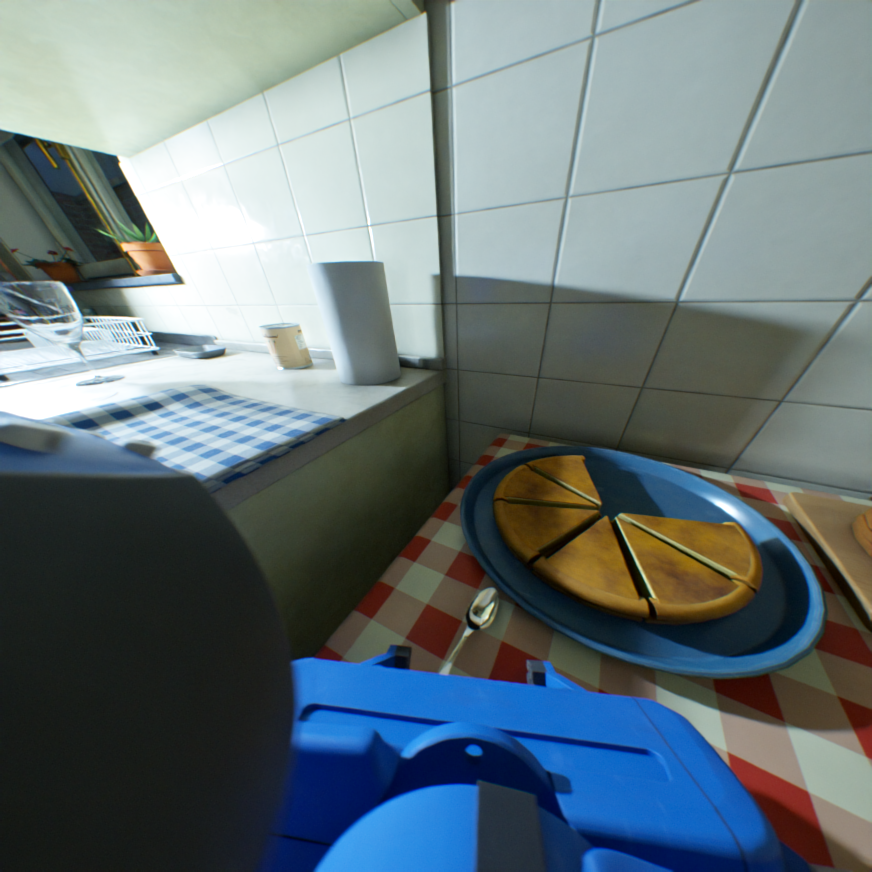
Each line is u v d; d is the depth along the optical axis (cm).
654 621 24.7
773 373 37.2
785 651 21.7
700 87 27.8
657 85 28.8
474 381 57.9
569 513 33.6
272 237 58.9
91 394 53.0
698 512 36.4
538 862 6.1
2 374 64.0
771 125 27.3
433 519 37.3
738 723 19.5
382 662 18.4
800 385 36.7
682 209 32.7
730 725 19.4
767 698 20.6
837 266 30.2
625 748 12.1
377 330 46.9
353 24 33.5
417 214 44.5
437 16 32.7
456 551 32.7
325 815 9.6
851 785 17.0
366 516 49.5
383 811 7.5
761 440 41.9
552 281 42.2
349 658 23.8
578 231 37.8
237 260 67.0
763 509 36.6
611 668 22.5
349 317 44.4
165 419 39.9
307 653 45.5
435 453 66.8
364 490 47.0
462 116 36.5
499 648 24.0
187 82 41.6
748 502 37.8
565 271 40.9
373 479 48.4
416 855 6.3
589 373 47.2
